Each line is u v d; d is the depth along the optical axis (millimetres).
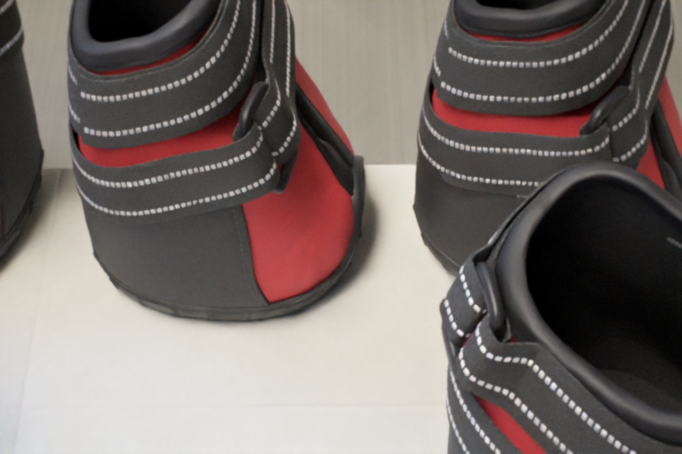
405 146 504
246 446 423
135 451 422
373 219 481
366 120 513
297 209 419
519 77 379
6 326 453
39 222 482
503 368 313
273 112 387
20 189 461
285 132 394
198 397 434
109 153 394
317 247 432
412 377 438
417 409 431
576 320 404
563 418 311
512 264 311
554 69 373
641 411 296
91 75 373
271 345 447
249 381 438
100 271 468
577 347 421
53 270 468
